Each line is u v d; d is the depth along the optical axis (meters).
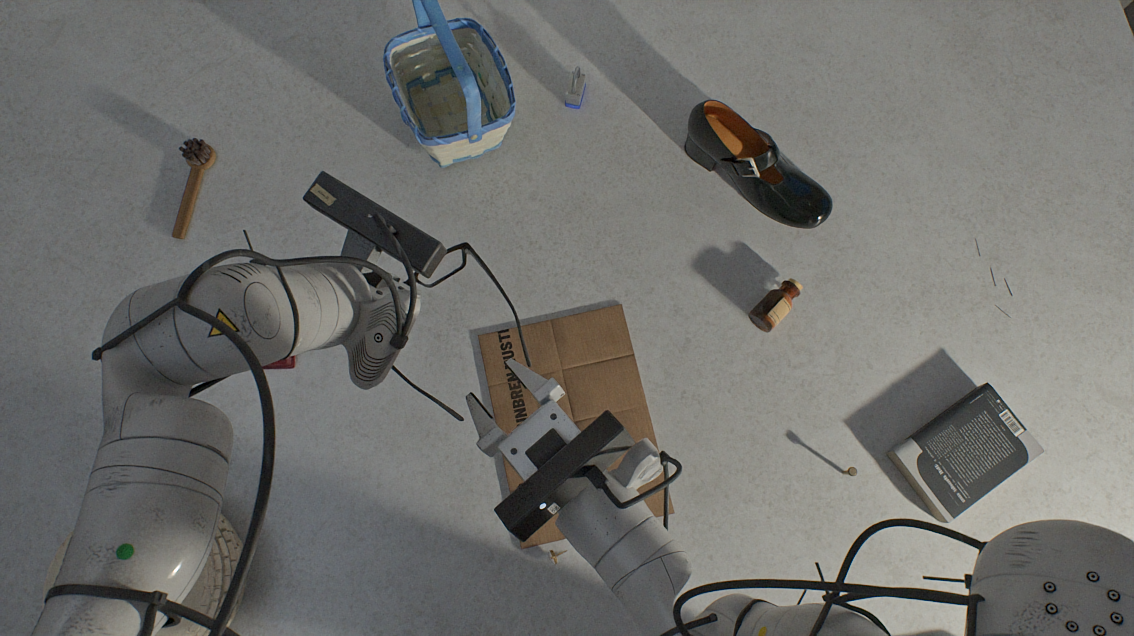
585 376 1.130
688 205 1.200
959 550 1.079
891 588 0.427
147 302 0.504
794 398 1.128
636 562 0.673
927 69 1.258
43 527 1.080
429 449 1.108
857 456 1.109
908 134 1.230
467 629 1.050
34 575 1.065
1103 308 1.163
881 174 1.213
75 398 1.123
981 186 1.209
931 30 1.275
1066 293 1.168
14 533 1.078
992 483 1.073
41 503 1.088
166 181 1.205
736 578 1.068
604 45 1.266
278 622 1.052
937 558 1.076
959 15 1.282
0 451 1.105
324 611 1.055
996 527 1.086
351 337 0.670
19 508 1.086
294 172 1.209
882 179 1.211
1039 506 1.094
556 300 1.162
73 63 1.252
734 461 1.106
